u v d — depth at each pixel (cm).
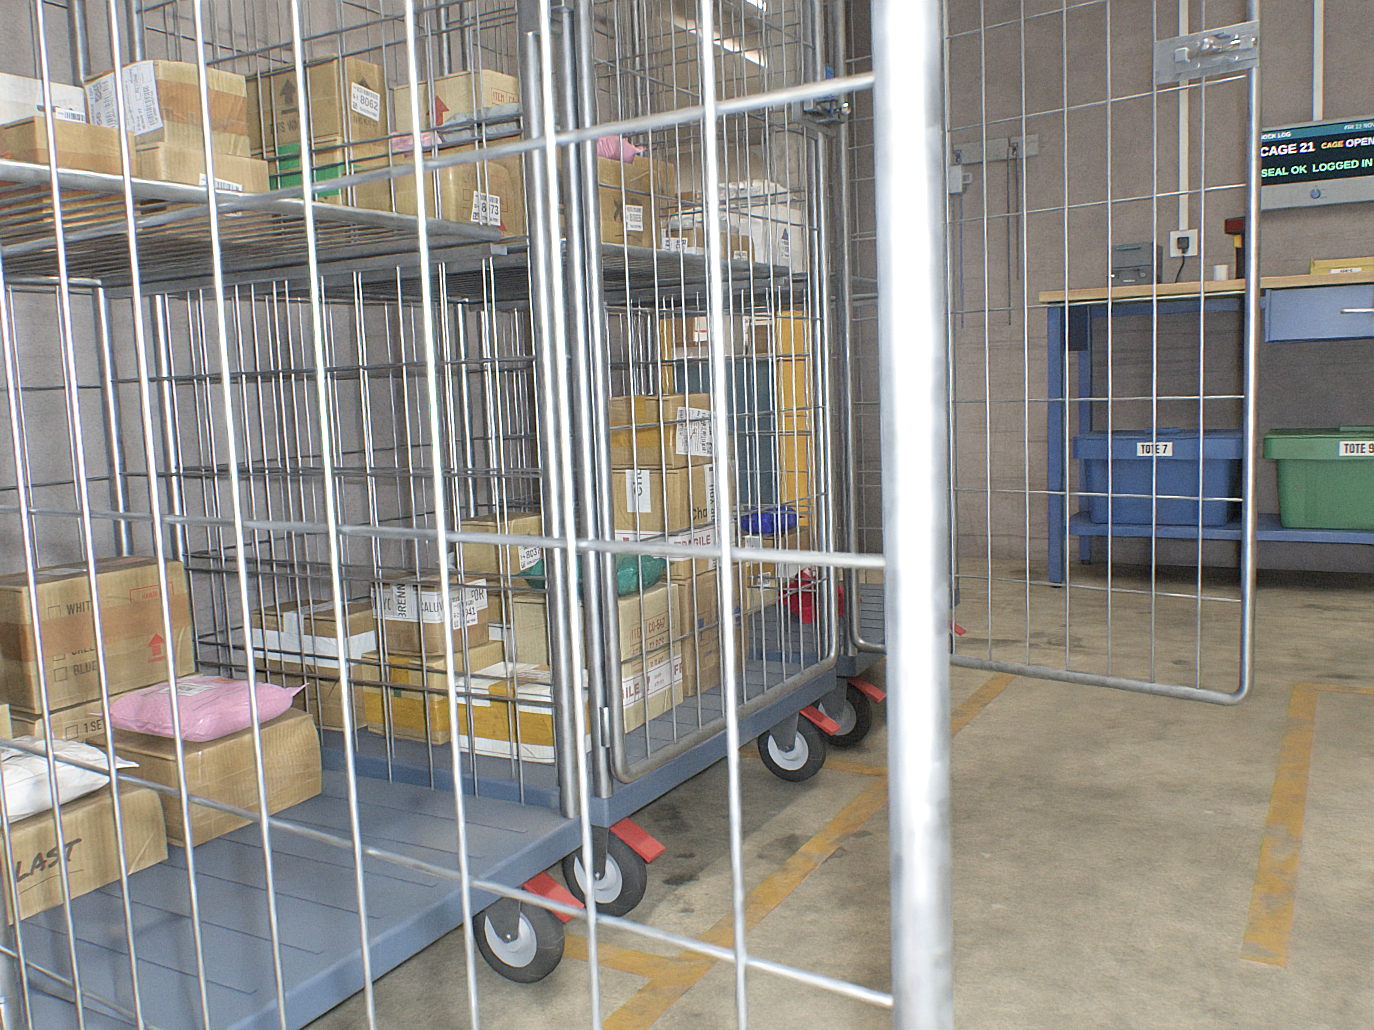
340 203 172.0
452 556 223.9
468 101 201.6
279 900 121.0
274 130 163.4
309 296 200.8
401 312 145.1
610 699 144.8
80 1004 69.5
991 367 427.4
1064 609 340.4
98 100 135.1
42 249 132.2
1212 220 385.7
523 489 273.3
